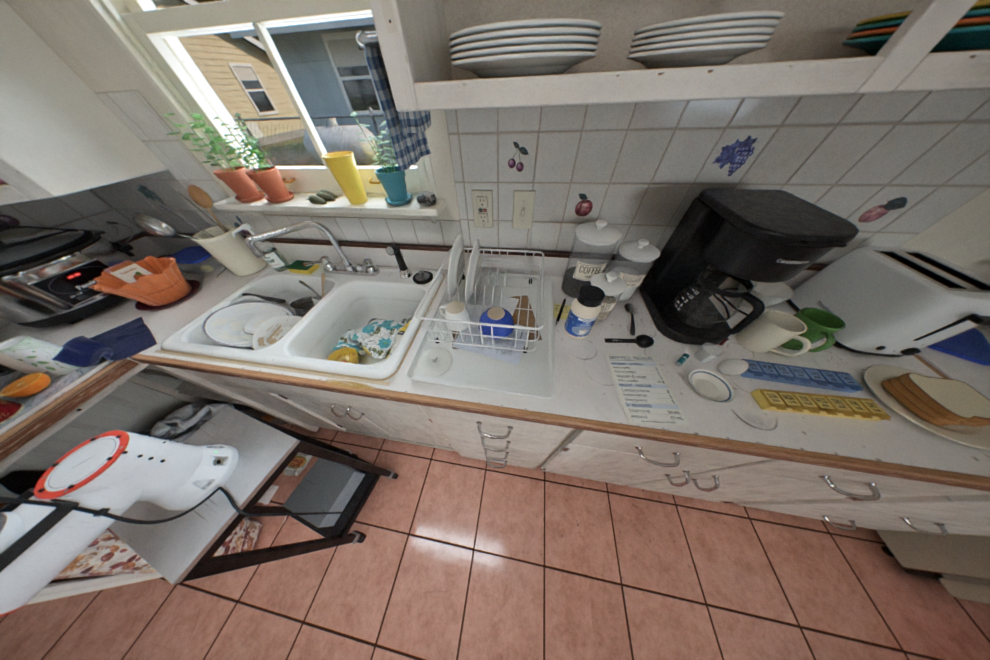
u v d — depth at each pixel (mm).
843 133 480
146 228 722
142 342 706
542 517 1086
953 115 440
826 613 866
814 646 818
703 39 297
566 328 649
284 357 637
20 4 534
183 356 662
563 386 553
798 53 416
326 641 865
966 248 605
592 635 852
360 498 984
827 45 405
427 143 569
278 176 720
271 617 910
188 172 791
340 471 969
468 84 321
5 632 909
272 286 947
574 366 591
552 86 310
